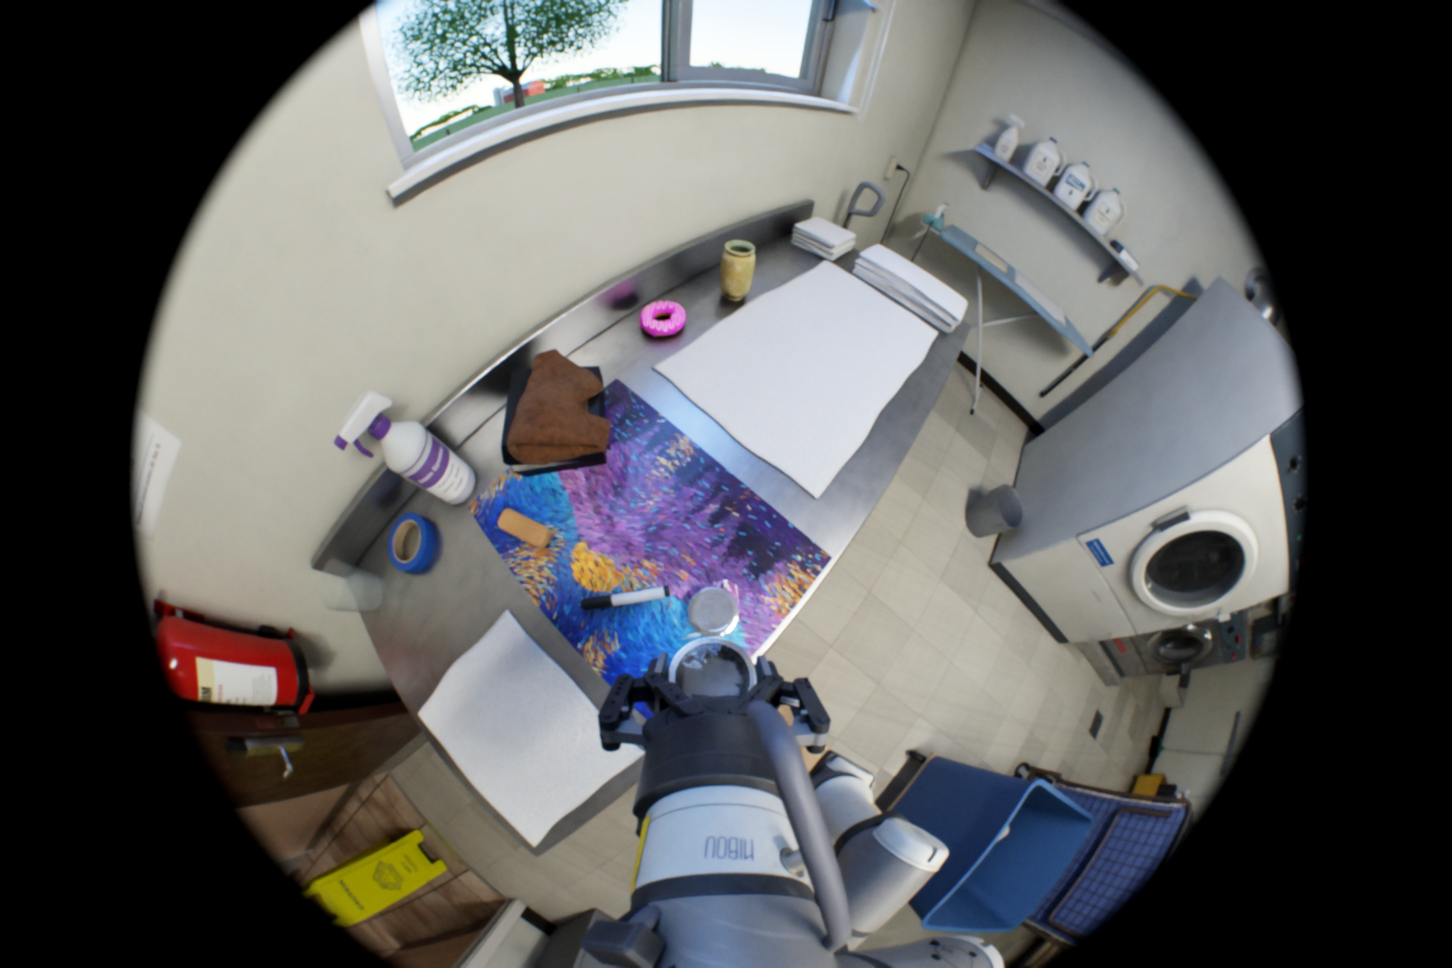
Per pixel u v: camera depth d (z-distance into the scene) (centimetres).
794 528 52.7
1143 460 62.3
